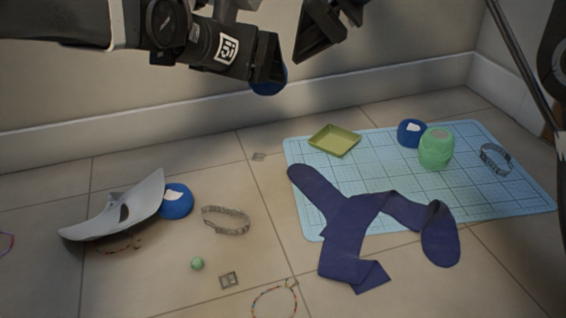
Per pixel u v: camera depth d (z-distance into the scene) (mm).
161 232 693
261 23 821
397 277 612
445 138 760
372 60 954
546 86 316
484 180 774
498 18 348
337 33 520
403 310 569
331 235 670
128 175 815
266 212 725
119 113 829
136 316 571
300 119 962
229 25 543
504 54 944
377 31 913
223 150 873
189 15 434
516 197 736
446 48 1000
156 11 389
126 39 361
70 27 301
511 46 343
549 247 649
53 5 283
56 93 777
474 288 594
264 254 651
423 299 582
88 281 619
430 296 585
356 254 643
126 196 727
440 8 929
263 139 901
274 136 910
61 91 778
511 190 751
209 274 624
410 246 657
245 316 567
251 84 645
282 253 652
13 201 763
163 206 692
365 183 776
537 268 618
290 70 903
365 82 970
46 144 817
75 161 855
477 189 755
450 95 1034
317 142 873
